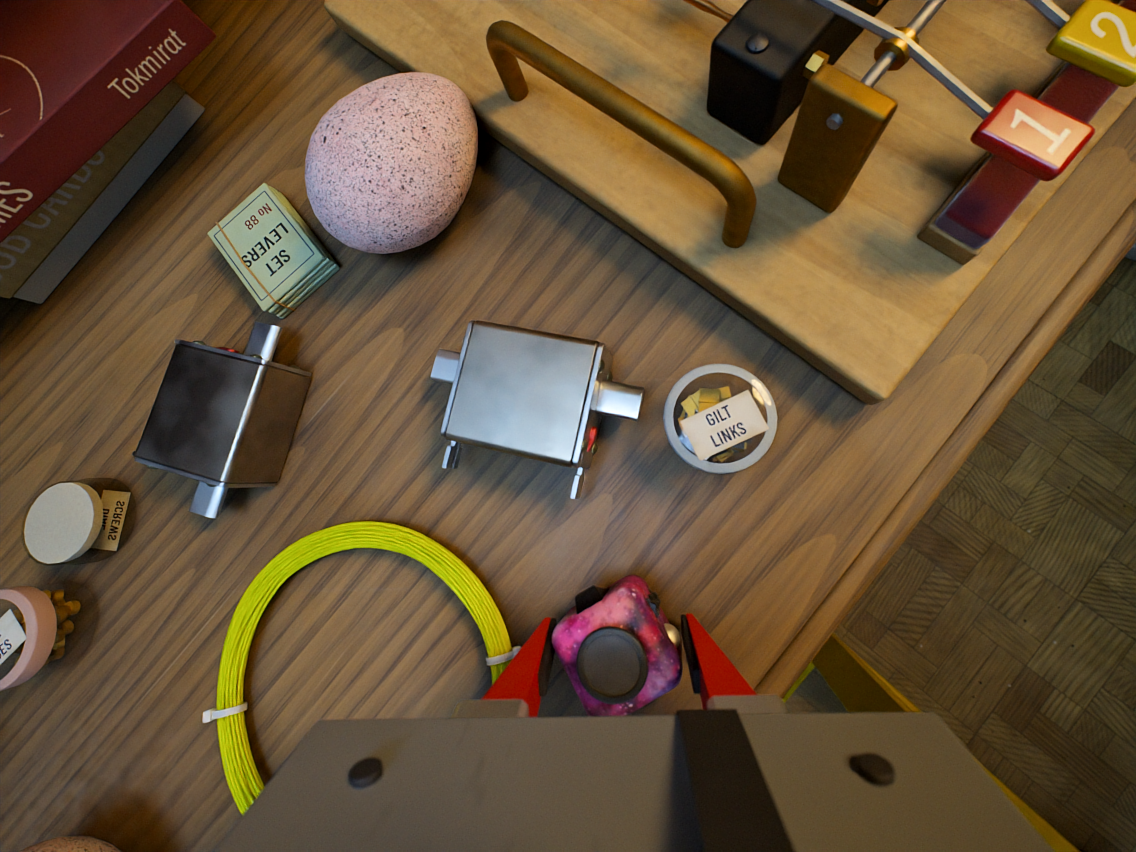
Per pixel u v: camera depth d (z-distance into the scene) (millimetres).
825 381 204
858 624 780
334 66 273
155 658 225
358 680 209
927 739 108
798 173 188
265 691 214
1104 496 764
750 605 193
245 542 229
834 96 149
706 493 203
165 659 224
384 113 192
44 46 215
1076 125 146
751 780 94
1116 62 148
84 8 216
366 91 197
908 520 191
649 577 200
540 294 230
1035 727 724
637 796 98
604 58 225
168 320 258
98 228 272
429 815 97
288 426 230
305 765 110
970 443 193
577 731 115
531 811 96
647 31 224
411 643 209
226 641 210
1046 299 197
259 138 271
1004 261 202
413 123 195
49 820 218
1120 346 799
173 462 209
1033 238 202
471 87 233
